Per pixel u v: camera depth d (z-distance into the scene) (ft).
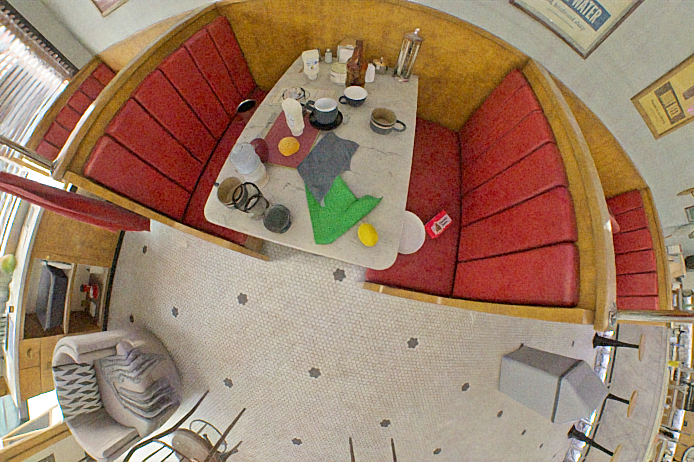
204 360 3.486
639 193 1.651
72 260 2.057
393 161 2.131
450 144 3.415
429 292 2.772
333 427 3.336
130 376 1.846
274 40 2.327
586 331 4.076
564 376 1.905
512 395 3.040
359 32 2.085
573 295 0.899
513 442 3.064
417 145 3.331
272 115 2.215
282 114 2.208
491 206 2.238
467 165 3.052
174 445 1.647
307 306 4.033
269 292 4.042
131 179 1.538
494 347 3.959
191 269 3.991
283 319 3.929
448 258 2.878
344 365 3.770
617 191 2.226
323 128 2.140
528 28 1.096
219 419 3.084
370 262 1.861
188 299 3.811
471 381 3.725
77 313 2.456
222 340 3.675
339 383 3.656
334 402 3.525
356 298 4.135
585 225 0.952
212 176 2.967
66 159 0.672
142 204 1.829
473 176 2.785
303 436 3.208
